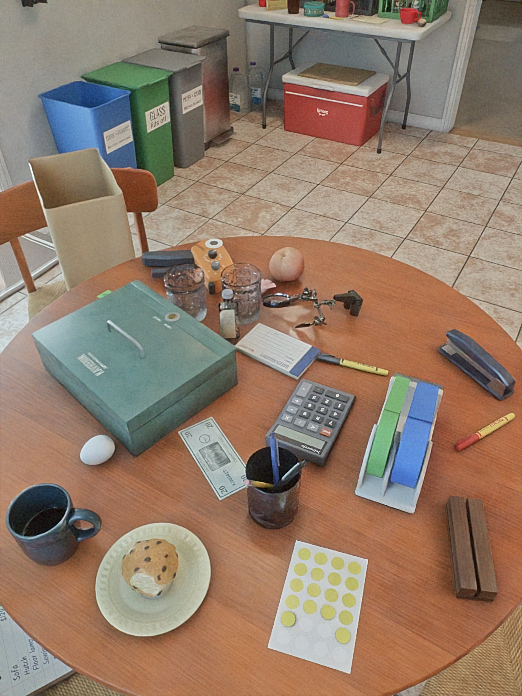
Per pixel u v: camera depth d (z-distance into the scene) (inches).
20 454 35.87
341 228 113.89
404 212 118.54
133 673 26.28
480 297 96.01
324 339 44.01
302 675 26.16
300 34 156.39
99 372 36.31
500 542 31.07
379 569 29.97
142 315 40.75
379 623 27.88
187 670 26.36
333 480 34.20
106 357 37.41
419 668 26.34
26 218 64.06
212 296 48.36
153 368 36.58
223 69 138.17
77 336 39.05
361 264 51.88
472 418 37.82
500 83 182.28
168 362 37.00
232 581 29.54
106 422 36.48
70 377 37.43
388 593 29.00
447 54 140.15
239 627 27.79
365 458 32.29
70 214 51.60
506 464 34.98
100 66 121.68
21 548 28.89
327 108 142.67
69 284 55.99
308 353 42.21
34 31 105.24
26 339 44.30
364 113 138.68
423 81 146.91
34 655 37.72
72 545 29.86
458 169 134.08
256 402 39.07
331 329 44.92
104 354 37.63
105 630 27.74
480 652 37.79
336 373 41.16
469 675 36.77
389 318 45.91
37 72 108.75
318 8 128.16
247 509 32.75
